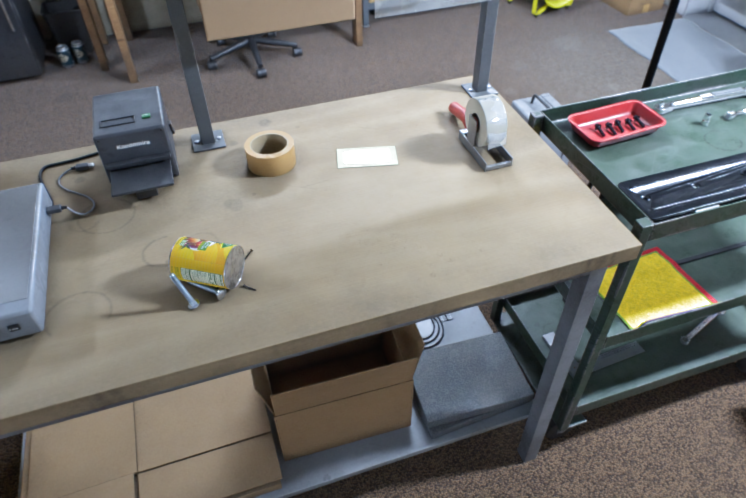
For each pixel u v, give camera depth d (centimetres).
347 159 130.5
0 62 321.0
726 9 380.6
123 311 100.6
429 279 105.3
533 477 169.8
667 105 147.8
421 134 137.4
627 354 175.2
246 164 129.8
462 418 157.1
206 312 100.3
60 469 148.0
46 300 102.5
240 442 152.0
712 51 350.9
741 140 139.8
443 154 131.8
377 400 146.1
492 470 171.3
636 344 177.8
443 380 162.7
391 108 145.5
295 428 143.7
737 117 146.8
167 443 152.1
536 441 165.4
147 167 120.0
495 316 191.7
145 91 125.8
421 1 379.9
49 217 114.5
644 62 343.0
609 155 136.1
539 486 167.9
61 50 335.8
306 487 148.1
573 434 179.1
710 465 171.9
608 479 169.2
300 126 140.2
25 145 289.1
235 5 112.2
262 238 113.1
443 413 155.6
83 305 101.7
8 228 106.2
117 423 156.1
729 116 146.3
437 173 126.9
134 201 121.2
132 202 121.0
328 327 97.9
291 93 321.7
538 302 190.0
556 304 189.3
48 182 125.9
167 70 341.0
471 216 117.1
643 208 119.7
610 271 157.3
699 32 367.8
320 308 100.7
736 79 157.7
